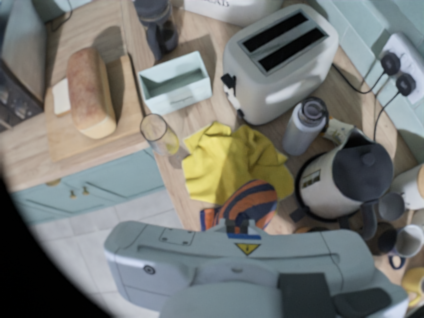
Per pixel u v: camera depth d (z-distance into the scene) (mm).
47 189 619
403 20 588
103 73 616
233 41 586
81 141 559
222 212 320
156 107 621
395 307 81
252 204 328
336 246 173
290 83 581
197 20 849
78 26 774
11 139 500
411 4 173
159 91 696
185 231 179
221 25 849
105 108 535
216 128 658
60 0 743
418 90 566
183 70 703
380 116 748
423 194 493
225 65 596
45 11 724
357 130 488
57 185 636
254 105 591
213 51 793
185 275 118
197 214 546
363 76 806
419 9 168
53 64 678
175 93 617
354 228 570
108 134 580
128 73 692
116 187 916
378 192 418
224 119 687
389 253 490
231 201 354
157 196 1307
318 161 540
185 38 805
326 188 457
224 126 675
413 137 673
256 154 615
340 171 433
